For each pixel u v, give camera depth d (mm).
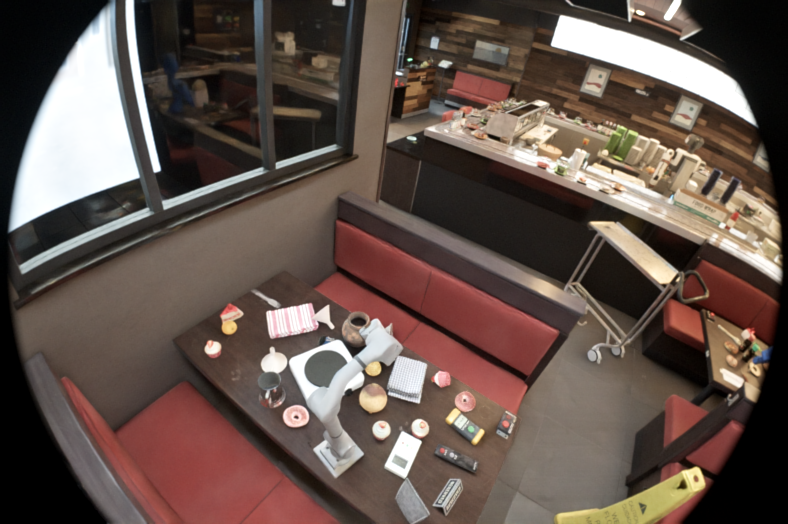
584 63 6392
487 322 1833
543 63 6822
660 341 2695
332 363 1440
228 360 1445
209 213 1347
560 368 2609
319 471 1153
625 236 2611
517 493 1829
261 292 1794
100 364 1202
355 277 2397
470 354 2026
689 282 2645
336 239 2236
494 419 1411
